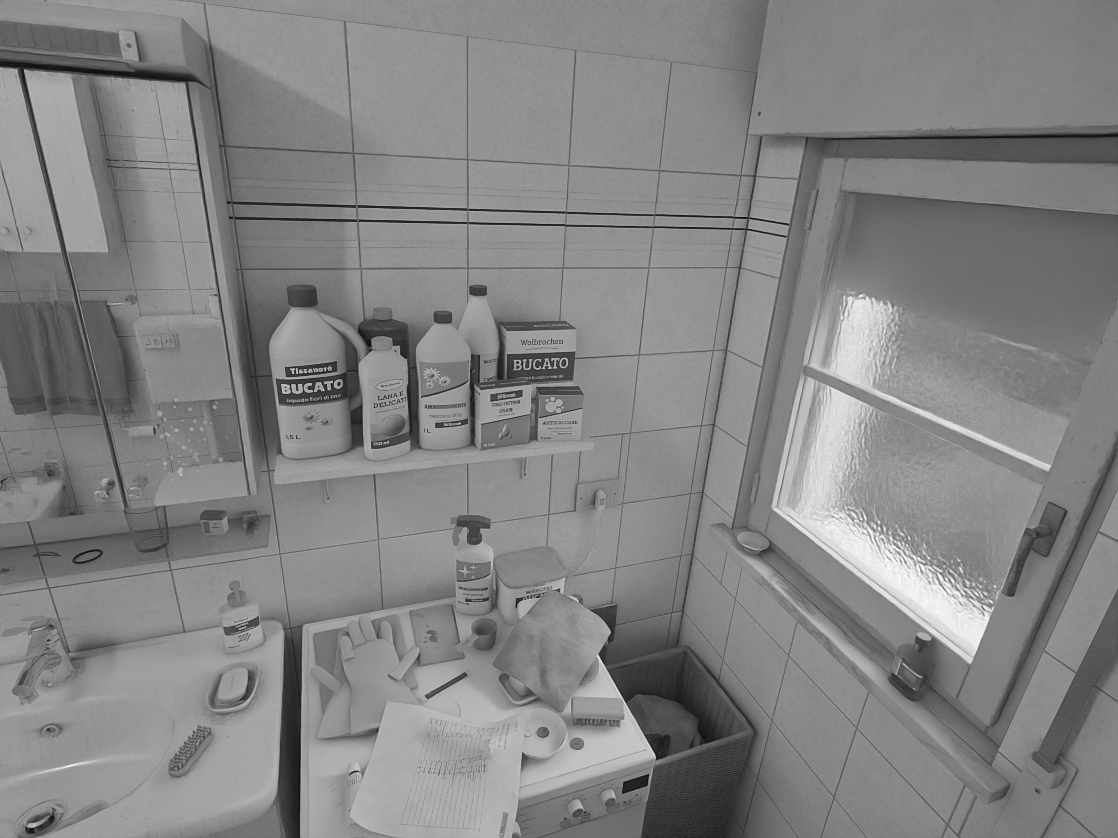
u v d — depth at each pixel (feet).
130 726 3.890
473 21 3.570
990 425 3.229
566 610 4.335
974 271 3.240
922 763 3.615
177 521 4.040
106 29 2.509
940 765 3.503
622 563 5.544
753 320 4.702
